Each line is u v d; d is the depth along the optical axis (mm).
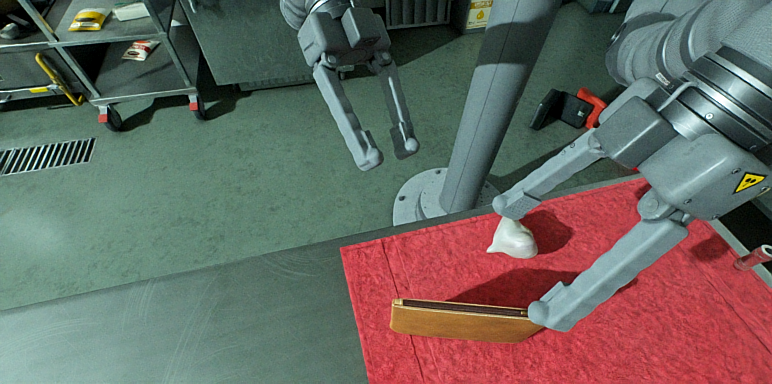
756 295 501
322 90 379
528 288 492
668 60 311
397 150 422
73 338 431
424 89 2141
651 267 521
